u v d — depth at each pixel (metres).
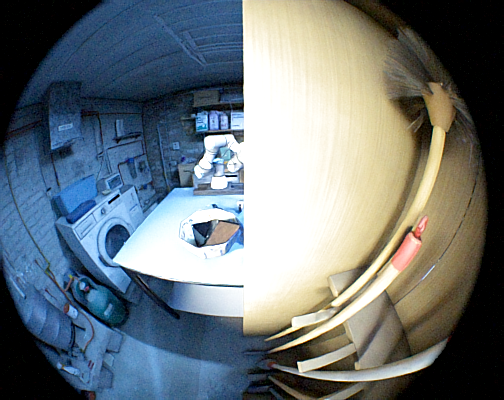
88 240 0.593
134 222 1.356
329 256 0.255
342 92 0.106
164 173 2.207
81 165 0.803
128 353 0.453
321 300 0.406
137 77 0.770
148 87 1.127
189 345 0.703
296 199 0.186
